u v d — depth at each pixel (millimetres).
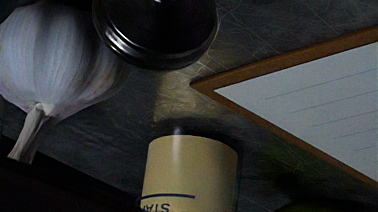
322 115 484
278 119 494
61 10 401
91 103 412
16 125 553
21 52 390
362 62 428
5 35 397
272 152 544
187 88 482
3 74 398
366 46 415
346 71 438
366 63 429
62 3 412
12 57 393
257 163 562
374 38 409
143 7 353
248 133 524
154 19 353
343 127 494
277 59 438
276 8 403
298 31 418
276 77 452
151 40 354
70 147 574
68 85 394
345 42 415
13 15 402
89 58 395
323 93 461
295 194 602
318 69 440
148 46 354
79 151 578
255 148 542
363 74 439
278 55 437
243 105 484
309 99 469
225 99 482
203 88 473
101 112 522
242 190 606
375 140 504
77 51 392
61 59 390
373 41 411
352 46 418
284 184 588
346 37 413
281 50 435
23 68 391
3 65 396
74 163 598
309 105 475
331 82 450
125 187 627
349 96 461
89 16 407
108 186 700
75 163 598
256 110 487
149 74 473
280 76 450
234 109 491
